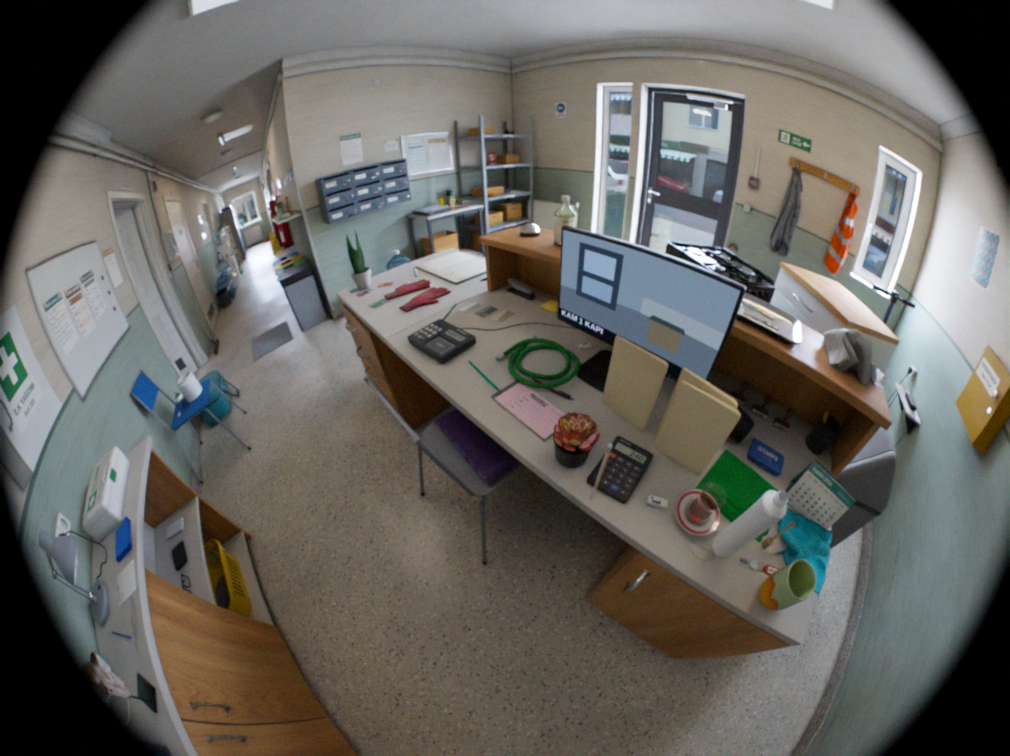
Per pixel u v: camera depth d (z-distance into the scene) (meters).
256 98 1.464
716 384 0.834
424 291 1.360
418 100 2.156
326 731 0.390
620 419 0.750
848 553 0.799
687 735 0.447
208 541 0.783
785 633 0.285
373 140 2.130
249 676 0.351
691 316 0.600
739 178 1.790
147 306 1.469
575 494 0.599
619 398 0.738
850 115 0.669
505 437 0.720
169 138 0.947
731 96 1.441
